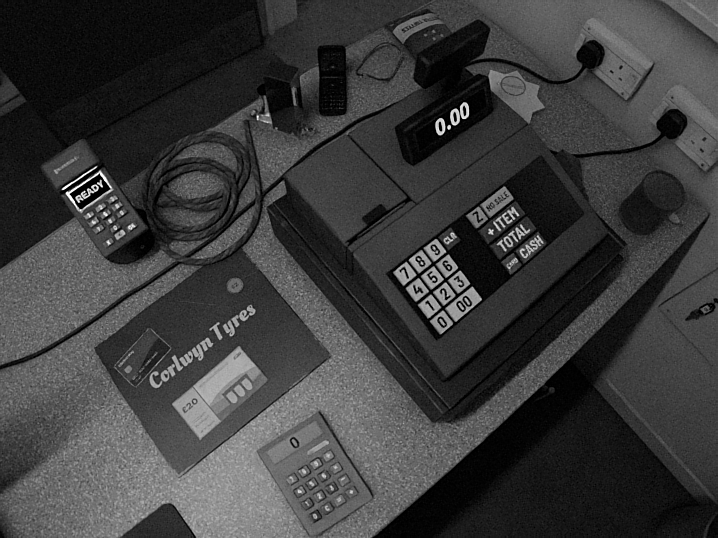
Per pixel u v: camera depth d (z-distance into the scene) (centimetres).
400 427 79.6
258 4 215.2
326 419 79.7
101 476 75.4
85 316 84.6
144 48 192.5
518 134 77.0
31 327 83.6
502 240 73.0
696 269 109.1
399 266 70.0
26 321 83.9
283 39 232.4
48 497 73.9
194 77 220.8
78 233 90.2
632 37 88.1
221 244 89.9
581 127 101.3
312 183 72.4
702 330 115.9
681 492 164.5
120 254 88.3
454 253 71.8
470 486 165.0
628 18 86.3
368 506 75.2
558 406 175.0
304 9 239.4
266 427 79.0
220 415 79.1
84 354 82.2
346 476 75.1
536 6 101.3
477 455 168.7
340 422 79.6
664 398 148.0
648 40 85.9
